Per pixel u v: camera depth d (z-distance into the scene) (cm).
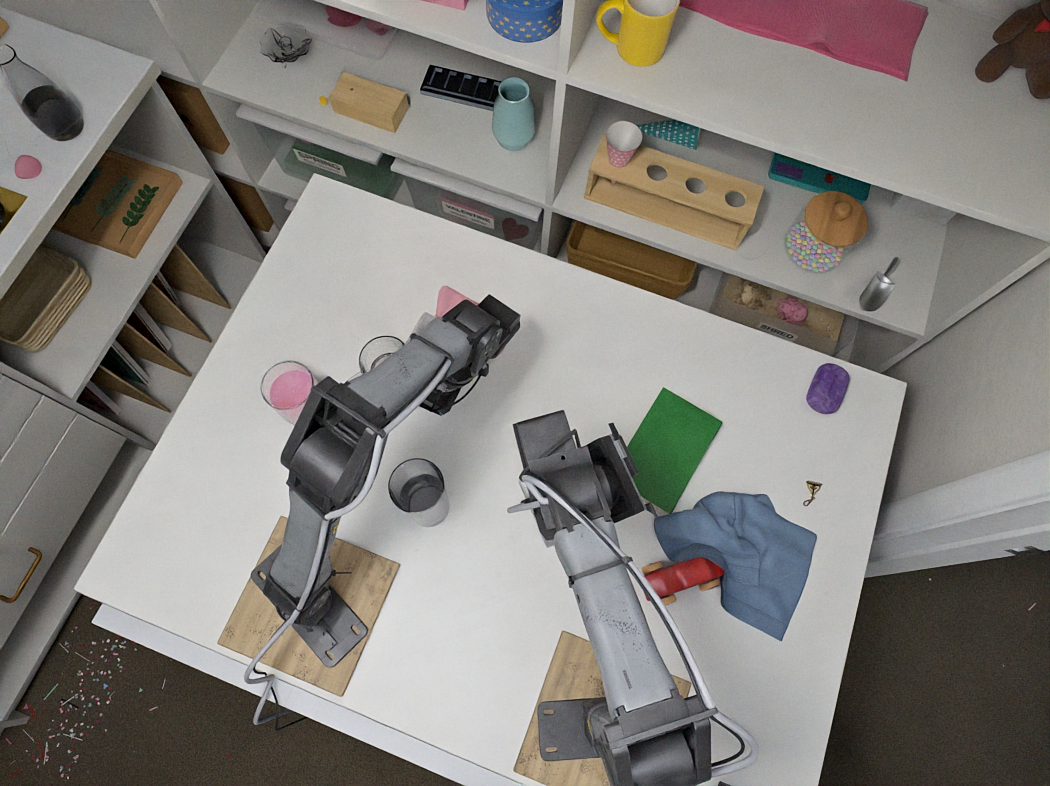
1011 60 106.2
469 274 123.5
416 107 147.3
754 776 99.2
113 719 180.8
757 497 111.5
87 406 197.1
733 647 104.6
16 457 141.9
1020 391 101.9
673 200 131.1
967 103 107.3
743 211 129.9
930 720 185.5
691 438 112.6
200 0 138.7
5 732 179.3
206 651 103.0
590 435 114.6
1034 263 106.5
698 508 108.5
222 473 111.2
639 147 133.9
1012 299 113.3
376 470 70.8
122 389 187.6
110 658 185.5
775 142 104.1
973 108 107.0
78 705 181.7
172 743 179.4
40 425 145.0
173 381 200.1
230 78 148.5
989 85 108.5
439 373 78.8
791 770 99.5
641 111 148.3
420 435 113.9
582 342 119.9
